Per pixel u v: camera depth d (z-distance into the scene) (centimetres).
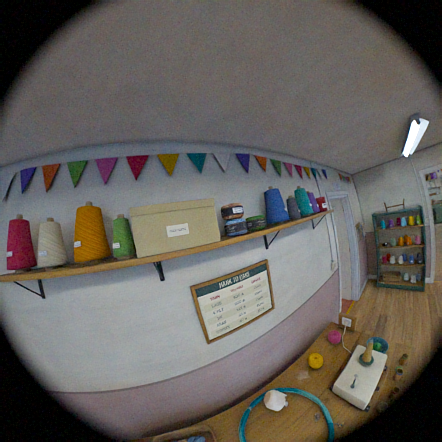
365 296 155.1
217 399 46.0
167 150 64.3
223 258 67.6
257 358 63.8
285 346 74.9
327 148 100.6
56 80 13.4
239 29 18.9
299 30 17.5
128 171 54.2
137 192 55.0
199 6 11.8
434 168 73.6
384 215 152.7
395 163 134.0
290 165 105.7
